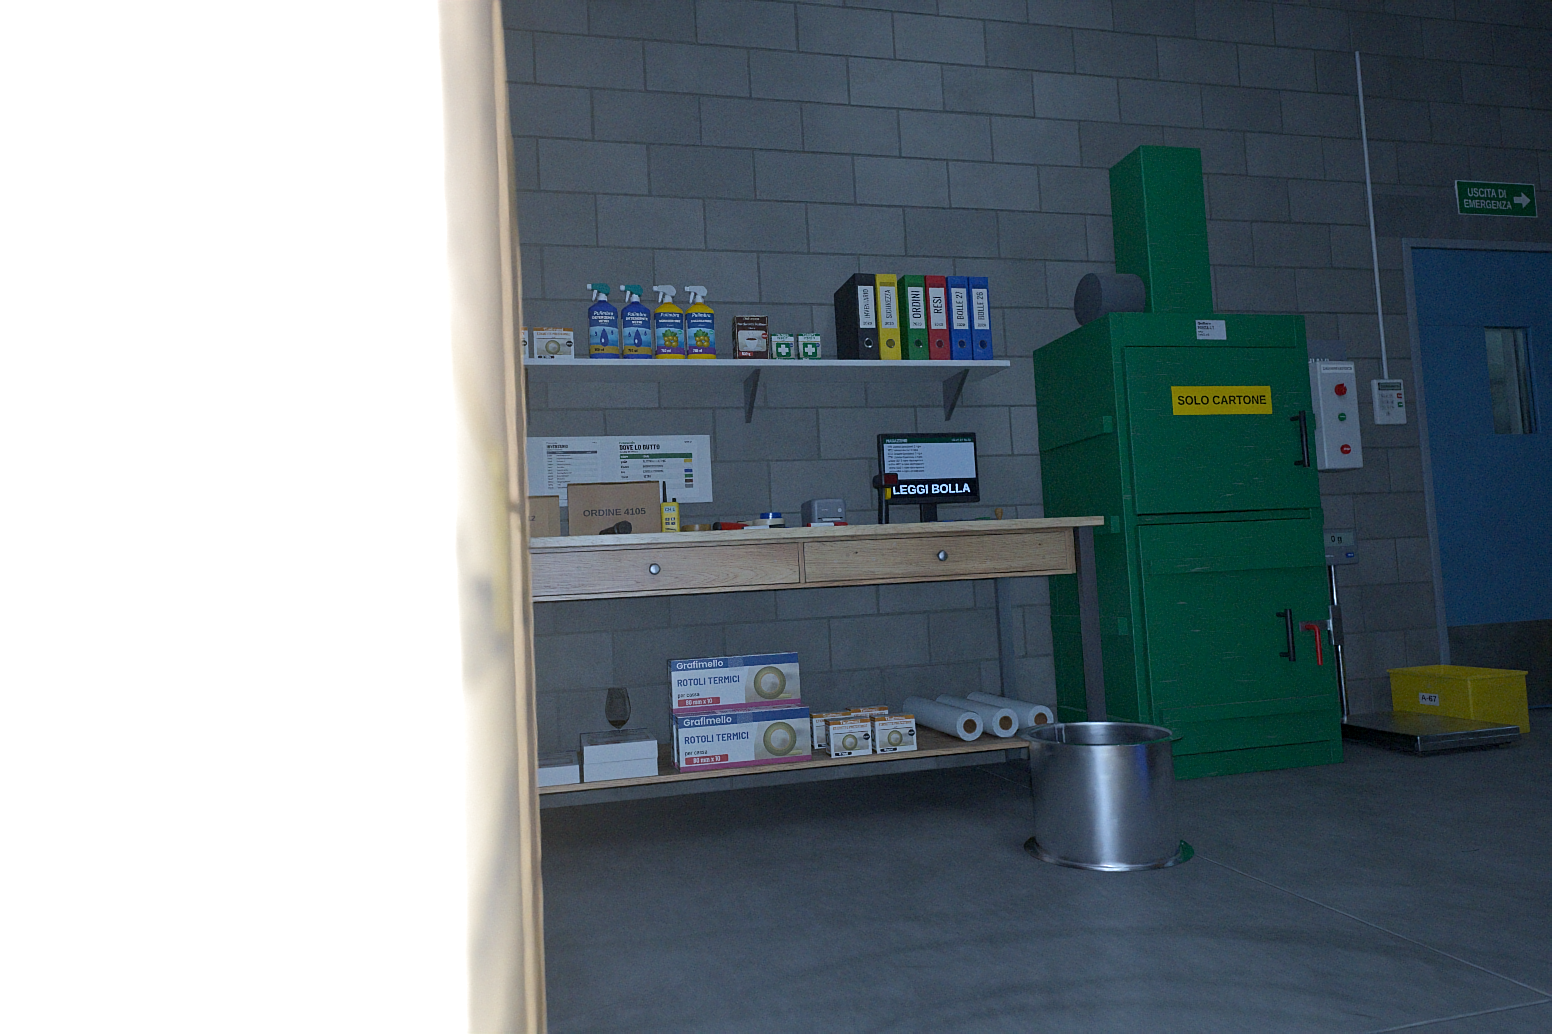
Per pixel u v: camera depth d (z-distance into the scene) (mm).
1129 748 2425
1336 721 3515
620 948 2036
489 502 288
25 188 130
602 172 3630
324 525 135
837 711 3215
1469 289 4534
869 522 3768
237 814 130
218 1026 128
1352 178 4422
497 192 412
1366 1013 1582
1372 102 4480
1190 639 3364
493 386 335
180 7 136
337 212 139
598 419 3558
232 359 134
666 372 3472
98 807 126
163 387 132
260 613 132
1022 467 3937
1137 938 1946
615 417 3572
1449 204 4535
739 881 2455
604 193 3630
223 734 130
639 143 3676
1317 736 3452
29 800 124
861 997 1735
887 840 2769
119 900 126
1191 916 2052
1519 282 4605
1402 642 4296
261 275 135
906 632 3770
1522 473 4525
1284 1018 1578
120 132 133
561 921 2224
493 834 238
